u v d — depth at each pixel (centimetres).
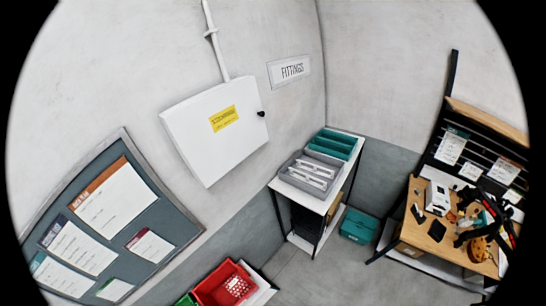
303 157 113.6
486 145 33.5
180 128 39.3
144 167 41.1
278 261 152.7
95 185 28.4
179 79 42.2
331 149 112.9
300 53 82.3
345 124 129.2
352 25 71.2
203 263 78.6
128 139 34.7
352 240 149.1
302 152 114.6
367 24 63.8
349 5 61.3
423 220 63.5
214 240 80.2
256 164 86.9
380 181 132.8
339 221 174.3
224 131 51.2
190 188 59.7
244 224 97.3
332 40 89.1
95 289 24.3
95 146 27.4
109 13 14.7
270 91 75.8
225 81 51.2
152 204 46.7
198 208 65.8
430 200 67.4
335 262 136.7
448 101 45.5
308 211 112.9
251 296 83.1
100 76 22.3
